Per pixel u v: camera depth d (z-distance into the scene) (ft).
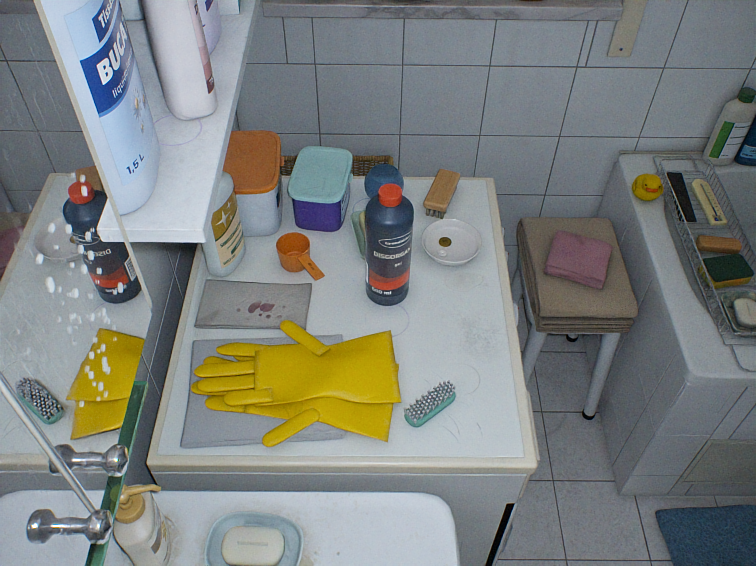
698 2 5.094
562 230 5.786
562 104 5.755
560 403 6.610
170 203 2.115
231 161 3.940
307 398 3.287
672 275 5.200
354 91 5.664
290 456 3.203
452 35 5.294
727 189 6.114
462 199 4.307
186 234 2.060
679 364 4.806
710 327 4.893
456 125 5.913
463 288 3.849
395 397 3.315
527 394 3.737
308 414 3.265
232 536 2.866
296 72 5.535
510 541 5.767
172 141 2.304
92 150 1.656
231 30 2.747
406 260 3.542
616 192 6.129
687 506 5.976
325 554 2.914
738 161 6.008
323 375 3.359
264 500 3.056
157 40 2.165
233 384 3.320
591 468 6.190
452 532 2.968
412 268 3.939
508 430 3.293
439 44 5.350
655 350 5.247
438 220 4.079
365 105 5.765
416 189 4.361
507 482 3.315
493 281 3.884
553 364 6.892
